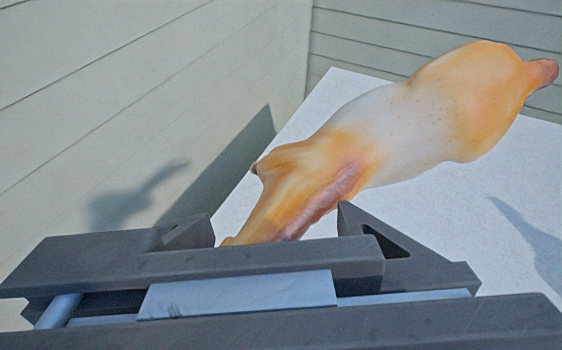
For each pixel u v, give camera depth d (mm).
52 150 511
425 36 1200
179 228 92
